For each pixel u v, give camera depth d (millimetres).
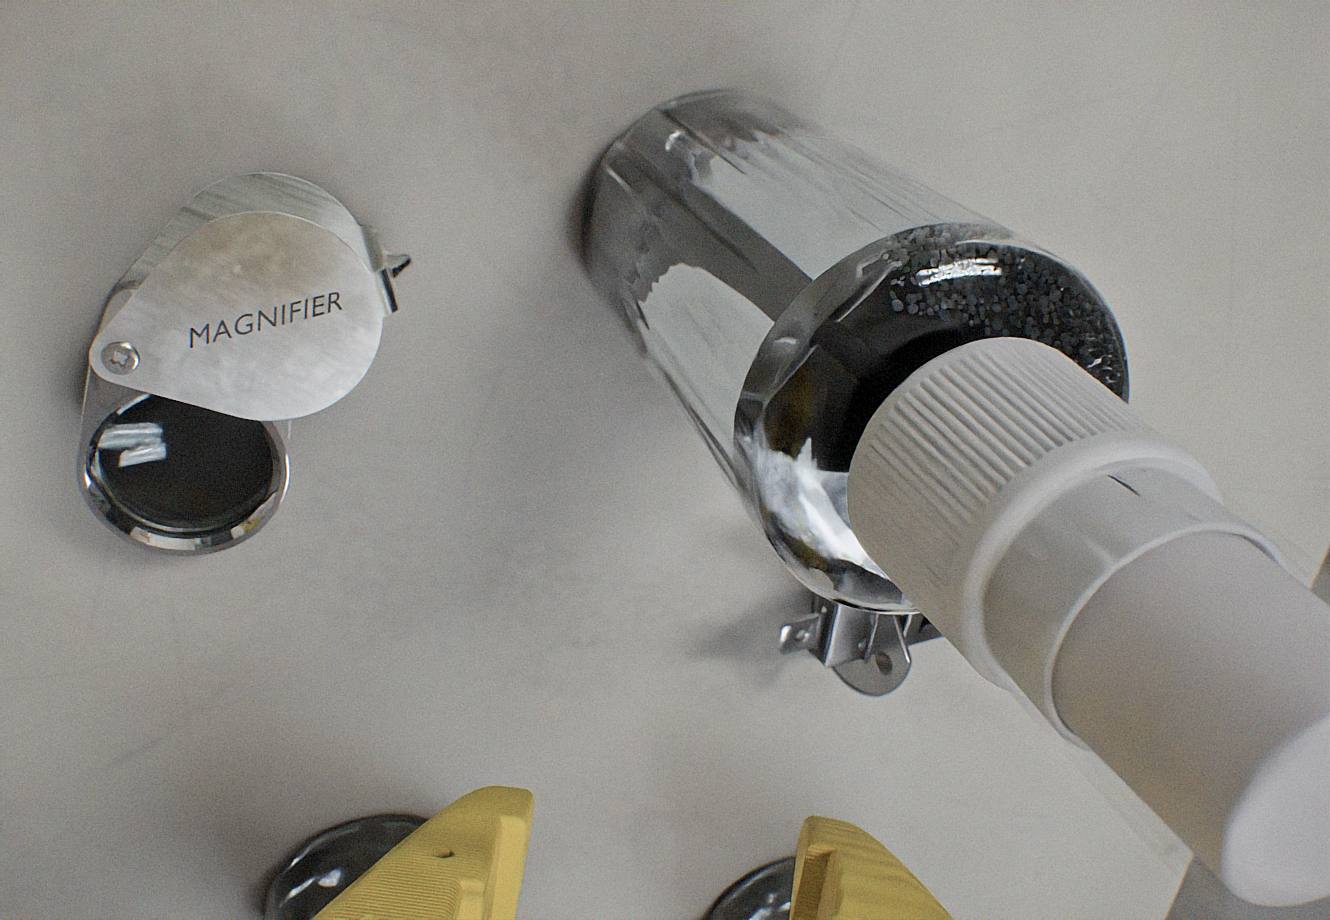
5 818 175
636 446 177
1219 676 66
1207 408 205
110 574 163
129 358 132
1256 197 188
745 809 218
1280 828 65
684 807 213
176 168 142
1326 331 205
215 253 130
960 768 229
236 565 167
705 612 195
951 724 223
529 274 160
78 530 158
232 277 131
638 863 216
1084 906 261
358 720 185
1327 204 193
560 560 182
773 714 209
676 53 152
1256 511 220
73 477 155
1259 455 214
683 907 225
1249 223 190
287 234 131
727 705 205
